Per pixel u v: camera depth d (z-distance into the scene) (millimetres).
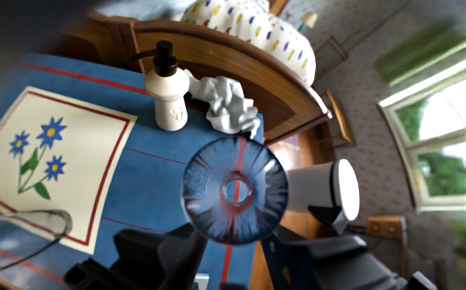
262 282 612
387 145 767
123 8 309
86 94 190
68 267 84
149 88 129
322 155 1407
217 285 164
